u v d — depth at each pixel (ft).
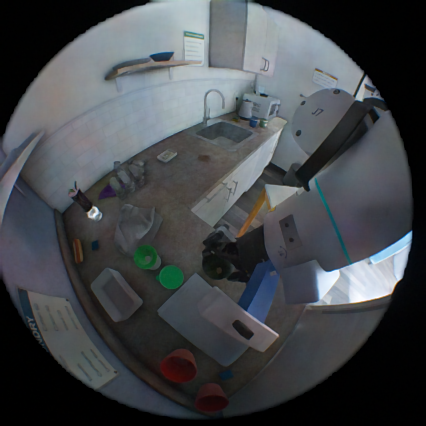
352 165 0.180
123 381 0.384
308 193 0.311
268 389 0.388
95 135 1.790
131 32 0.747
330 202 0.232
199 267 1.523
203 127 3.554
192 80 2.479
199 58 2.067
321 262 0.255
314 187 0.296
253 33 1.222
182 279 1.433
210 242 0.748
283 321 1.077
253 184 6.346
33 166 1.002
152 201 2.058
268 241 0.402
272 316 1.137
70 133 1.362
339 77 1.576
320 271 0.252
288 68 2.826
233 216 5.348
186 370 0.720
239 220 5.246
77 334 0.532
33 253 0.680
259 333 0.264
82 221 1.823
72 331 0.510
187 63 1.526
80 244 1.517
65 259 1.223
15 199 0.616
